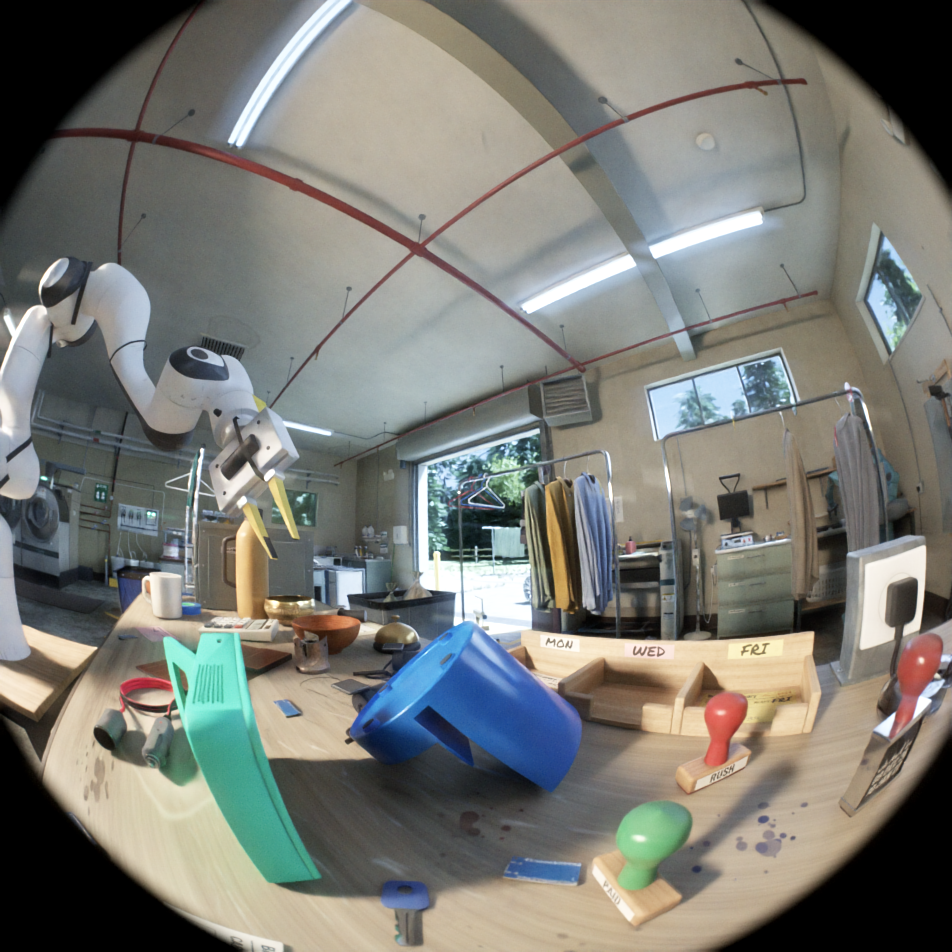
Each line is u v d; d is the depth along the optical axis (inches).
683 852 2.47
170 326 96.84
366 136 49.84
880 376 57.84
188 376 13.97
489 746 6.29
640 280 101.71
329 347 137.64
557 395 153.55
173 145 23.68
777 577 78.54
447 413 221.72
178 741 5.04
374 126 47.49
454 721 6.43
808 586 34.99
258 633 18.30
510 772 7.22
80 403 123.54
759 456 106.71
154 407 13.82
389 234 66.97
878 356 55.61
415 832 4.44
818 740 3.58
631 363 152.55
